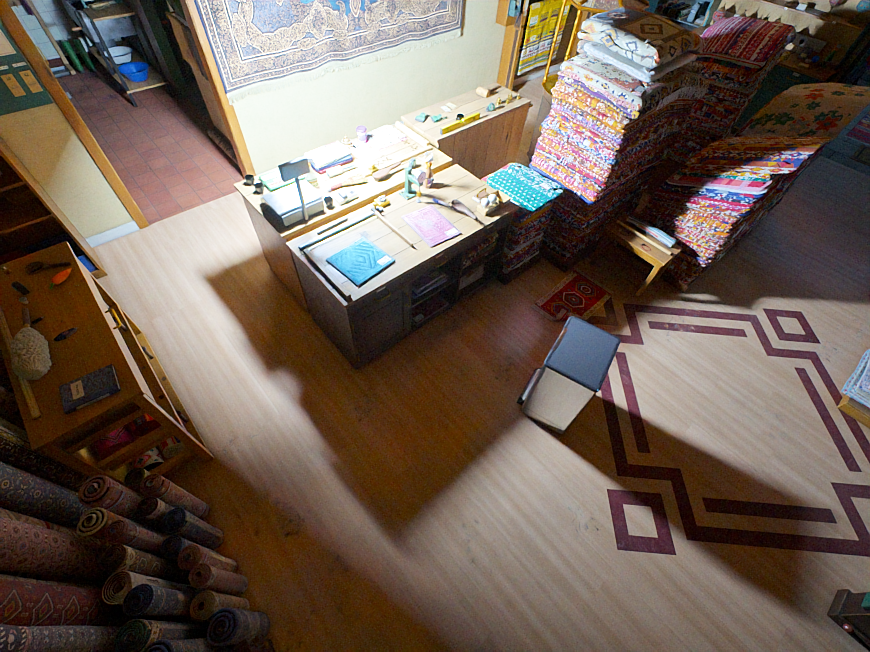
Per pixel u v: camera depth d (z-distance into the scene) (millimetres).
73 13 4854
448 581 2206
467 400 2856
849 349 3287
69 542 1563
